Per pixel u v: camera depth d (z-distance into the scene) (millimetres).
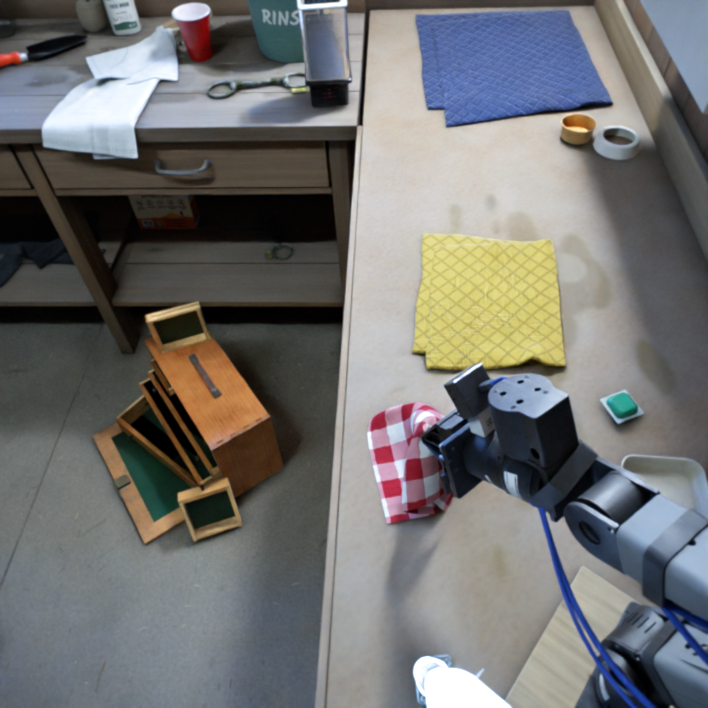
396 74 1607
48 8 1850
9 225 2285
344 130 1477
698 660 539
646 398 968
